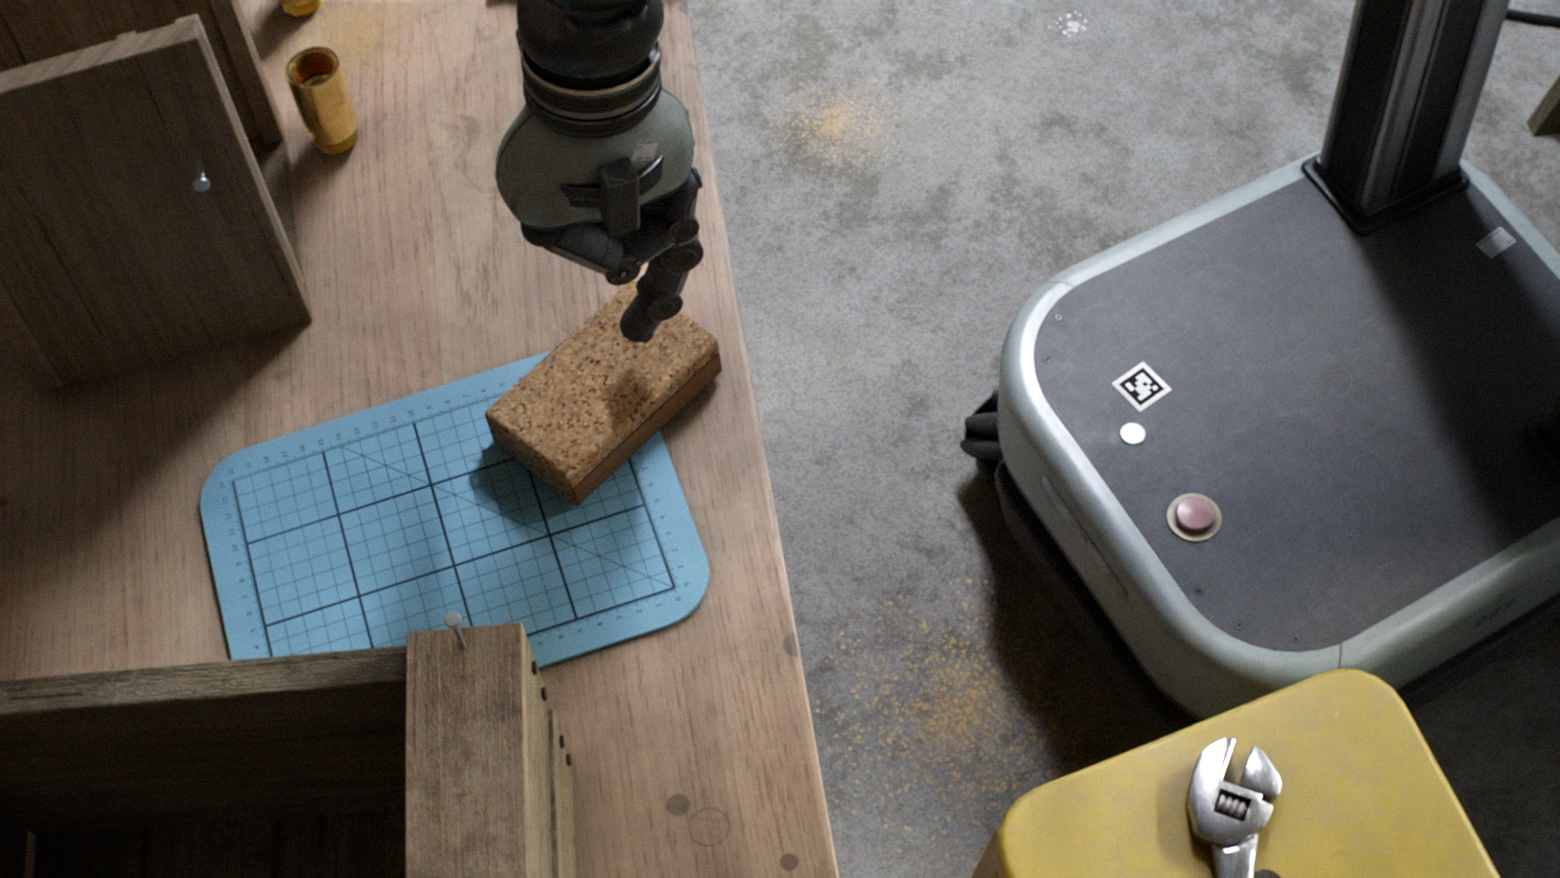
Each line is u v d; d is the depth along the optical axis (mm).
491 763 776
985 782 1876
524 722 786
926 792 1876
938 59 2358
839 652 1959
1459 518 1693
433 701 792
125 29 1046
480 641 805
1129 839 1159
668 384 1008
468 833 761
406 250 1105
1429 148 1809
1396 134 1759
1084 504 1735
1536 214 2187
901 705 1924
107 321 1036
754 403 1038
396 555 998
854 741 1908
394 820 918
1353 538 1690
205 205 984
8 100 889
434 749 781
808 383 2126
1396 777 1167
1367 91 1750
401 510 1012
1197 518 1699
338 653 817
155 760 857
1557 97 2197
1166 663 1705
